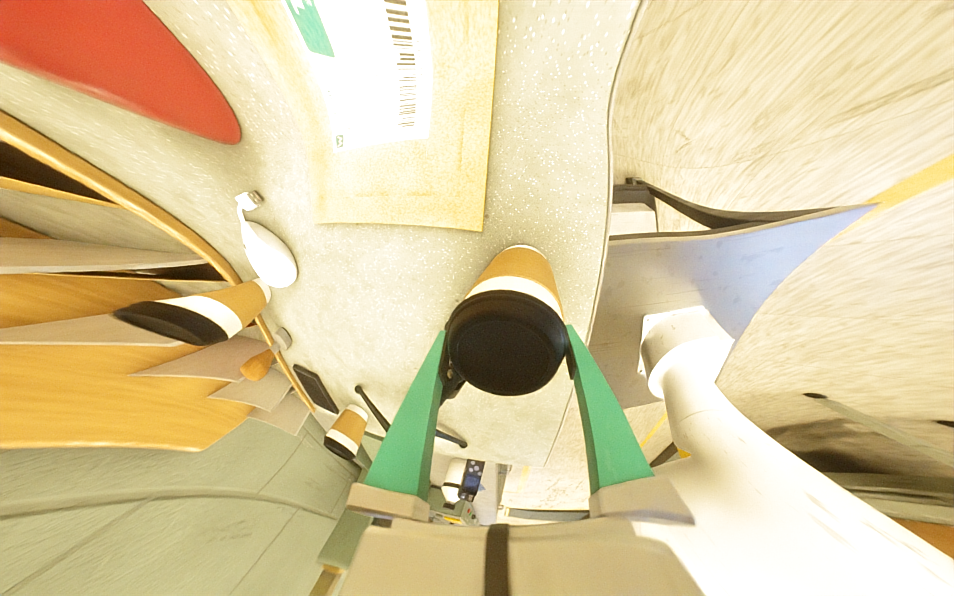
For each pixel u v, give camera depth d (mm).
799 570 161
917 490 1174
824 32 574
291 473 633
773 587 167
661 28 567
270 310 351
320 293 293
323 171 186
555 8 118
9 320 330
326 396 435
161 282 373
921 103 624
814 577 159
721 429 198
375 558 53
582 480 2252
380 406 410
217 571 551
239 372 353
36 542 400
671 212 801
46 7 149
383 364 340
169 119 176
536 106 146
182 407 408
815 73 595
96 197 279
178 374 359
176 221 273
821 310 884
